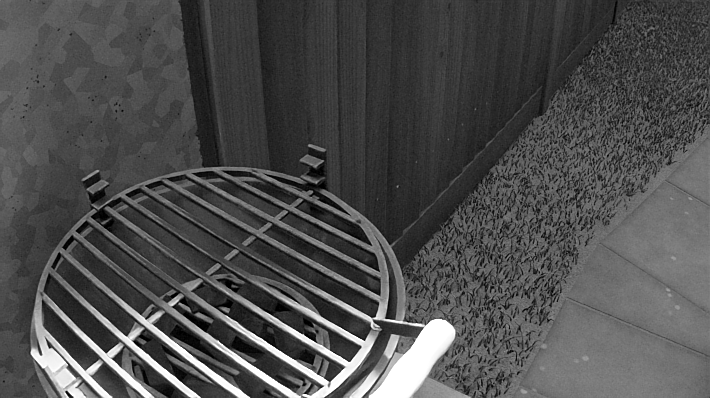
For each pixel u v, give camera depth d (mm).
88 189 539
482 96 1809
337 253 521
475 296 1577
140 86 659
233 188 641
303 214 562
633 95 2723
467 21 1503
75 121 593
